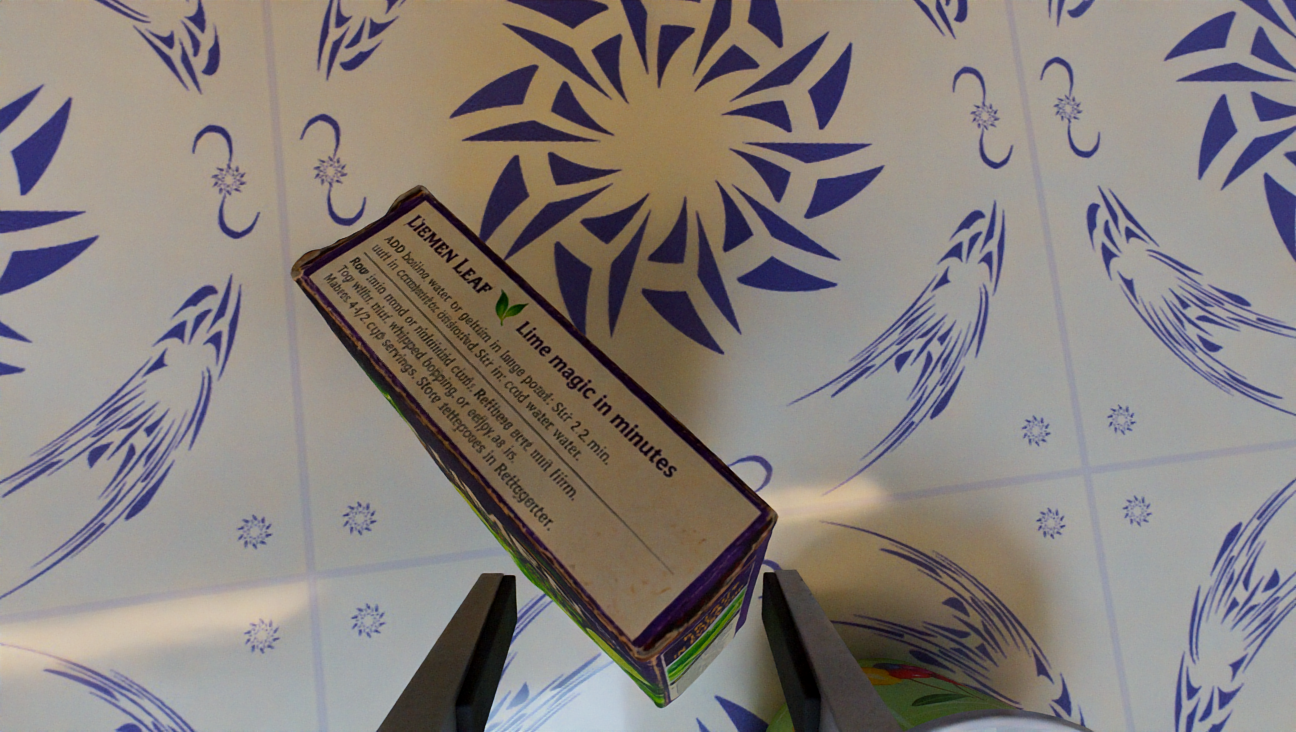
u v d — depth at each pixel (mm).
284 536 202
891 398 220
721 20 227
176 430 202
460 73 218
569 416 104
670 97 223
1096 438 224
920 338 222
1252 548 225
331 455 205
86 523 198
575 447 101
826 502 215
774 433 216
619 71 222
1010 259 227
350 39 216
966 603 216
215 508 201
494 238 214
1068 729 143
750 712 208
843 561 214
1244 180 237
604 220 218
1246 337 232
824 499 215
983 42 234
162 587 198
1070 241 230
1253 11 243
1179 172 235
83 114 208
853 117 227
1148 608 220
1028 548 219
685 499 97
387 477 205
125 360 202
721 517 95
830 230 223
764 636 210
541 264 215
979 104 232
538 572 119
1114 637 219
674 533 94
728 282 219
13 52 208
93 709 193
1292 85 241
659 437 102
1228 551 224
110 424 200
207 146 210
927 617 215
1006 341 225
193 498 200
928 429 220
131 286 204
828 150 226
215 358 204
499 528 116
